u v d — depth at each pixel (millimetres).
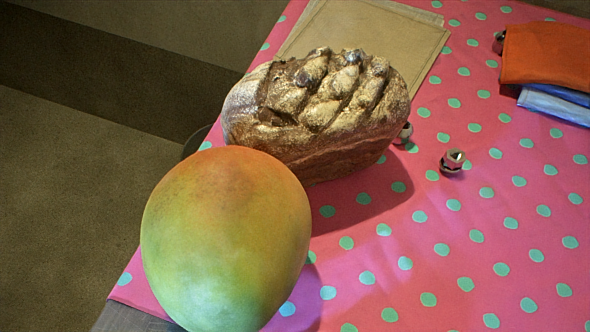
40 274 1265
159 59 1194
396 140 442
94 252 1301
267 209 277
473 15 539
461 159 417
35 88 1512
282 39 505
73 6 1146
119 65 1269
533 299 380
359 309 370
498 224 411
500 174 436
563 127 466
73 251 1300
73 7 1149
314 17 521
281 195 286
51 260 1285
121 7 1094
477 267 391
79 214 1354
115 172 1425
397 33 514
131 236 1328
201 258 266
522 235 407
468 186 428
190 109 1319
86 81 1383
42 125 1497
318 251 392
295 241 293
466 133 457
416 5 543
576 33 489
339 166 397
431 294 378
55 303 1230
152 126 1456
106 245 1312
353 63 348
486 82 490
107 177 1416
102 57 1267
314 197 417
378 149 394
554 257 398
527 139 457
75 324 1206
